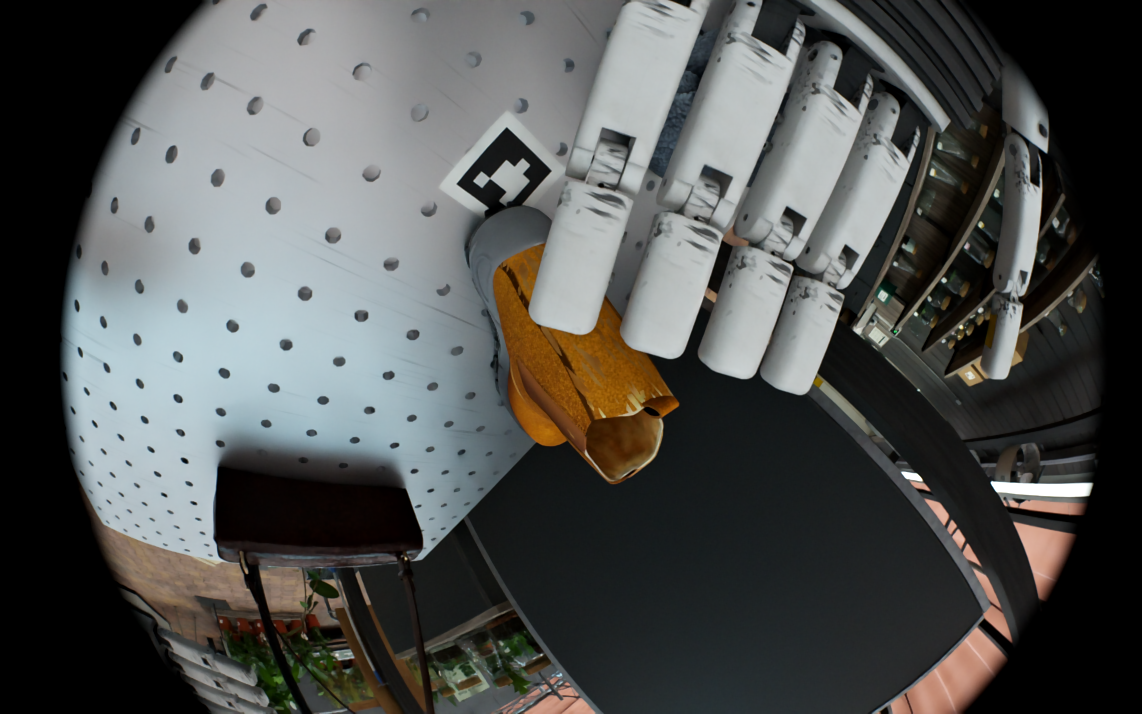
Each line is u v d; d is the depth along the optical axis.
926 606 0.217
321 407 0.240
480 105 0.170
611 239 0.058
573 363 0.185
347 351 0.229
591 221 0.056
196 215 0.082
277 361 0.186
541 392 0.224
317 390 0.228
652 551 0.573
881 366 0.457
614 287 0.380
